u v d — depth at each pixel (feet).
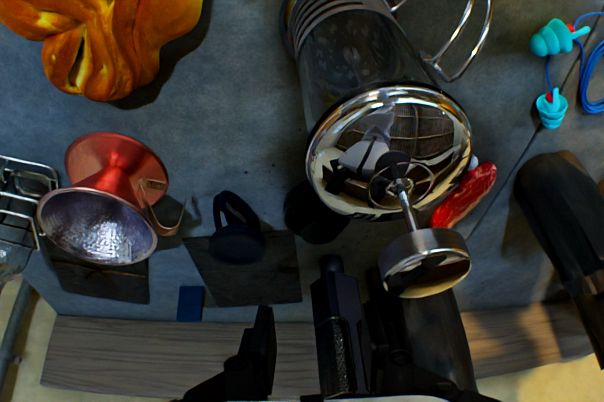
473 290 2.070
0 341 1.912
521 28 0.864
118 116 1.015
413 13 0.842
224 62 0.922
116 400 1.824
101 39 0.700
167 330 2.054
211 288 1.804
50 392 1.779
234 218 1.232
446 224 1.475
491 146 1.200
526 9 0.820
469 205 1.390
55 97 0.937
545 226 1.131
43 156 1.095
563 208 1.074
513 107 1.073
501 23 0.856
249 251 1.207
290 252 1.593
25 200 1.018
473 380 1.319
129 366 1.880
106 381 1.801
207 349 2.009
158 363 1.917
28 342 1.948
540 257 1.850
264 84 0.983
